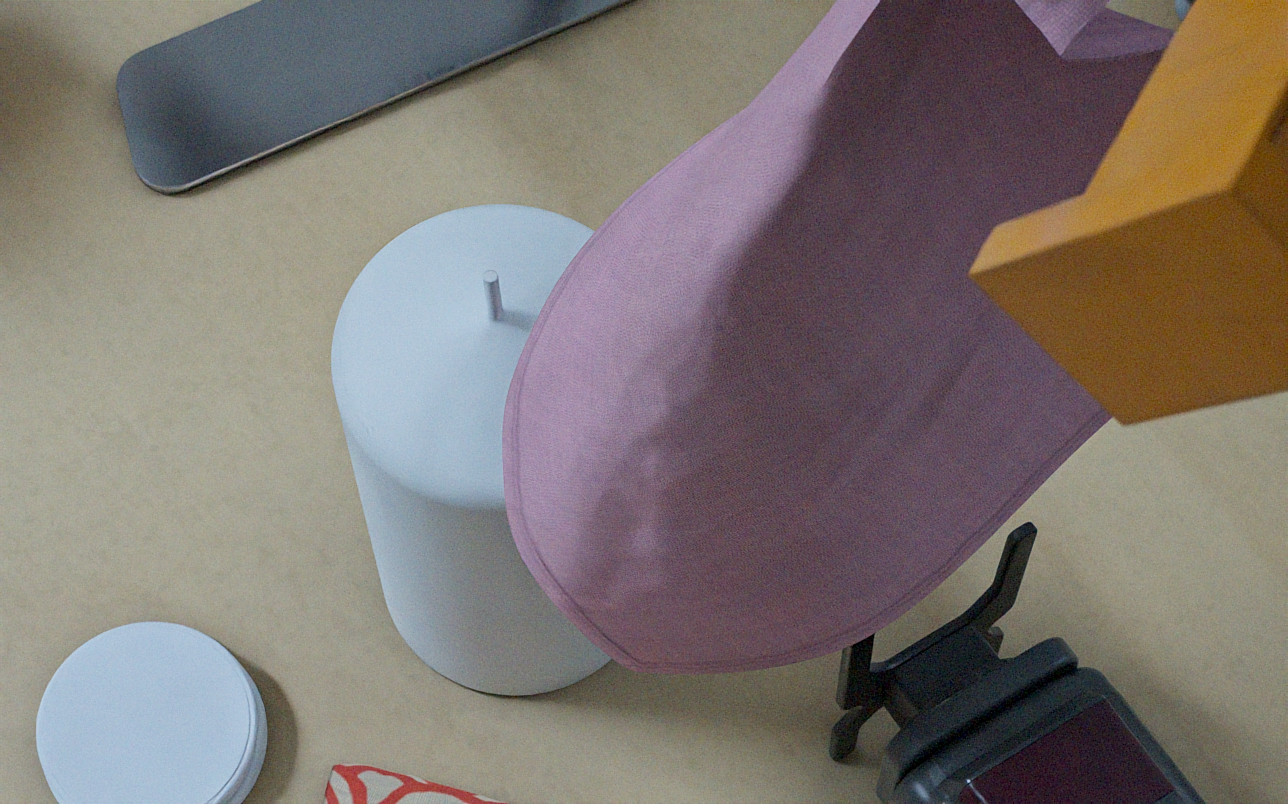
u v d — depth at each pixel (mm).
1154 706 583
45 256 618
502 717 580
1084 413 449
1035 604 591
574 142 631
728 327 366
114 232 621
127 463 600
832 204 341
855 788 576
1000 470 446
